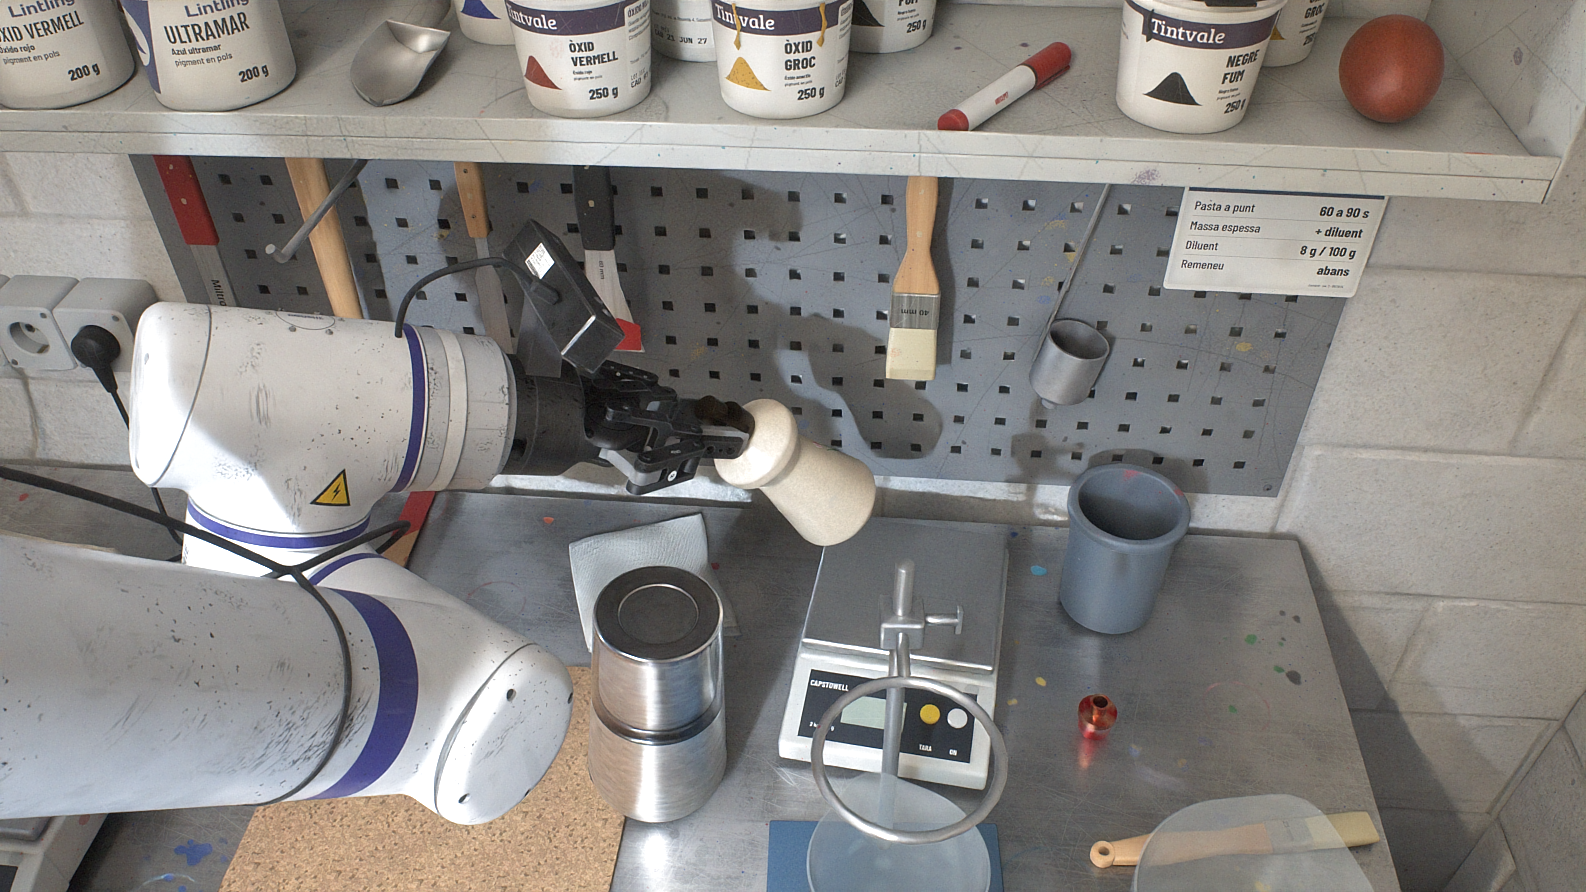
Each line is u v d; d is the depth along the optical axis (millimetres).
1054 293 1004
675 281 1034
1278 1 660
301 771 493
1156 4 662
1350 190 681
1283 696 1022
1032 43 811
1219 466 1111
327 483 642
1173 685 1033
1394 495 1142
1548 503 1129
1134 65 701
